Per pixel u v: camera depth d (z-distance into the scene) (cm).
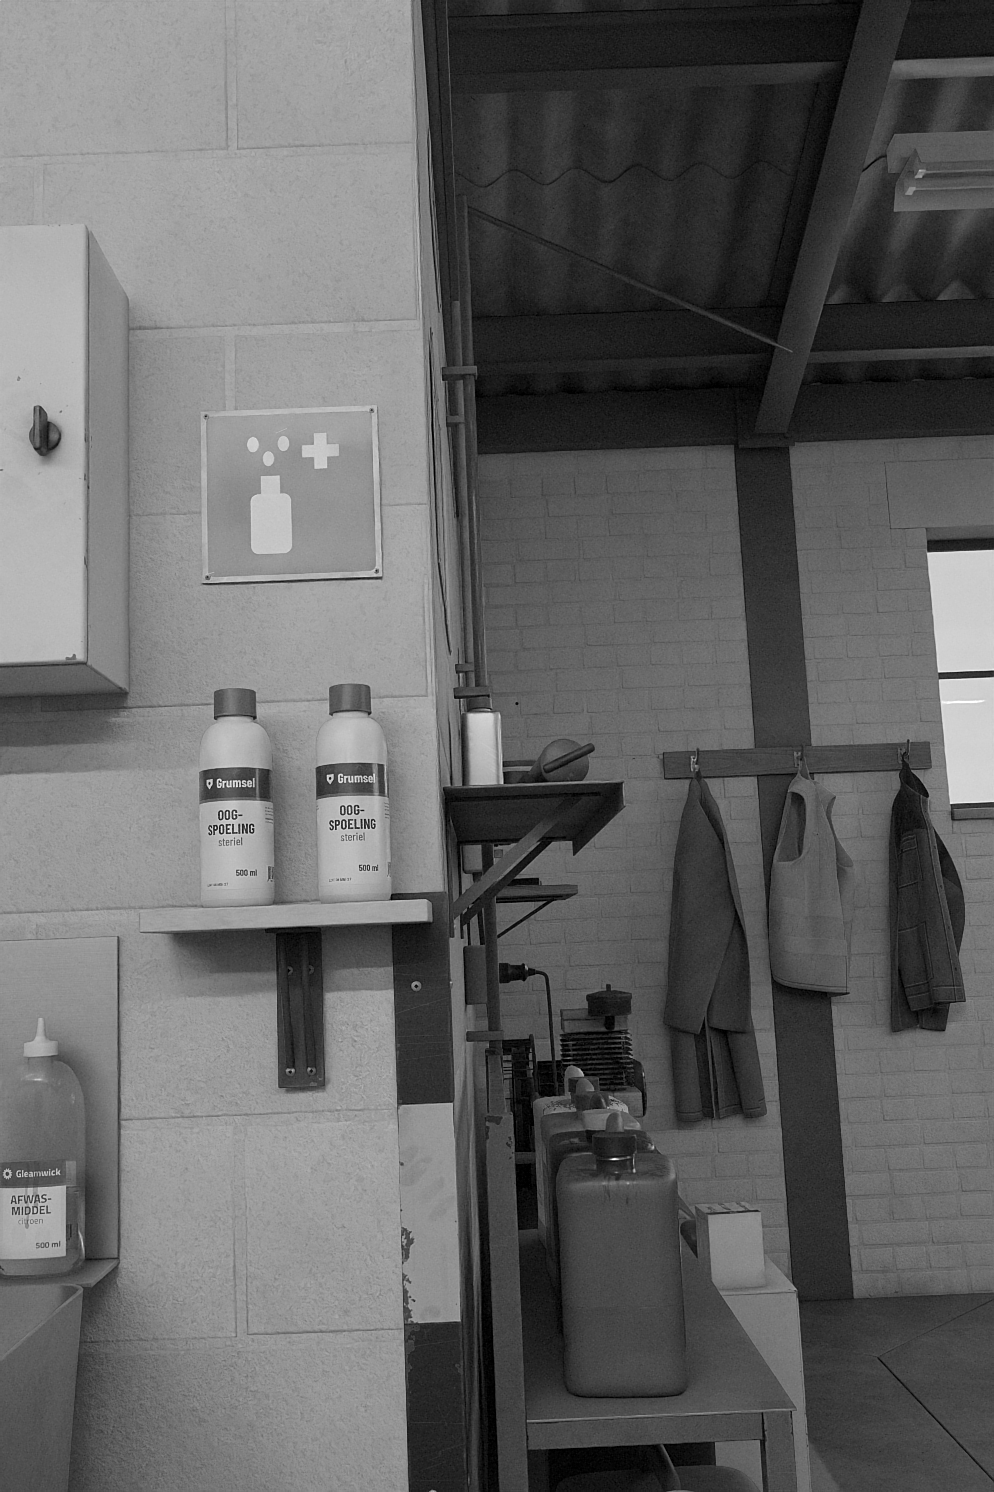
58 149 142.2
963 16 333.3
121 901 130.8
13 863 131.2
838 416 455.9
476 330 422.6
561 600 453.8
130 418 137.8
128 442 137.1
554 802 164.7
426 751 133.0
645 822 443.0
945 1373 348.0
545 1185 191.8
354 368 138.7
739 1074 423.2
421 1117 127.4
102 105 142.9
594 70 327.0
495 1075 191.3
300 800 132.2
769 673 449.8
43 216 141.1
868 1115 429.5
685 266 415.6
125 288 139.8
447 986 129.1
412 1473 122.8
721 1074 425.9
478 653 238.4
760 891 440.0
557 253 406.0
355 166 142.0
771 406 435.8
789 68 329.1
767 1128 429.1
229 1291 125.6
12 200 141.3
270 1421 123.9
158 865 131.3
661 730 447.4
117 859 131.3
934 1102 430.1
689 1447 188.2
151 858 131.4
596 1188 143.1
